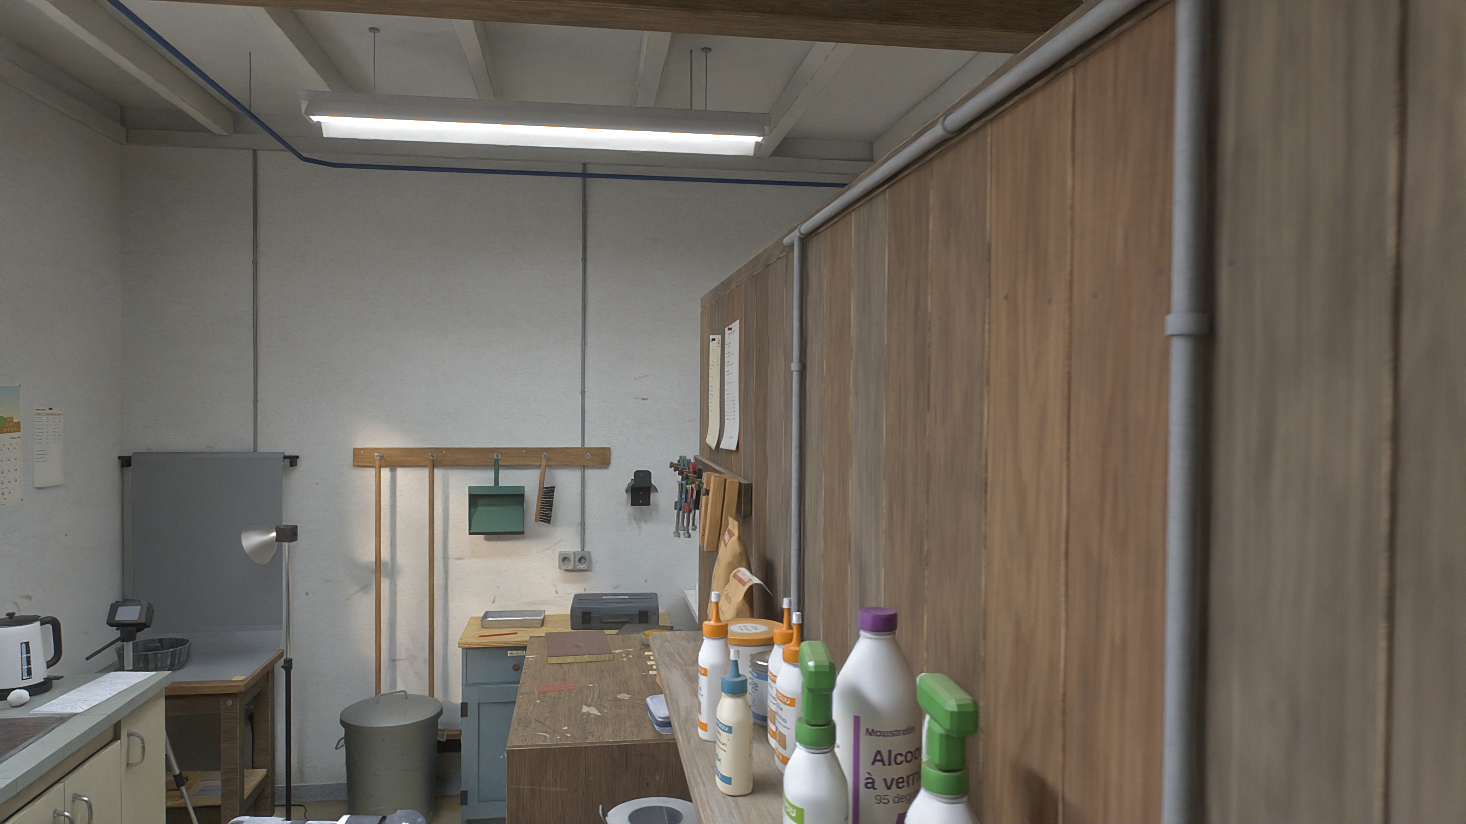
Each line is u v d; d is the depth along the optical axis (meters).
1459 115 0.394
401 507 4.292
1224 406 0.538
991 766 0.840
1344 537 0.453
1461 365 0.393
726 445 2.309
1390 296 0.428
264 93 3.886
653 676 2.437
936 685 0.744
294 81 3.731
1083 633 0.687
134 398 4.121
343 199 4.226
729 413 2.323
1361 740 0.443
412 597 4.309
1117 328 0.645
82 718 2.681
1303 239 0.479
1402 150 0.426
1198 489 0.549
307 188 4.203
